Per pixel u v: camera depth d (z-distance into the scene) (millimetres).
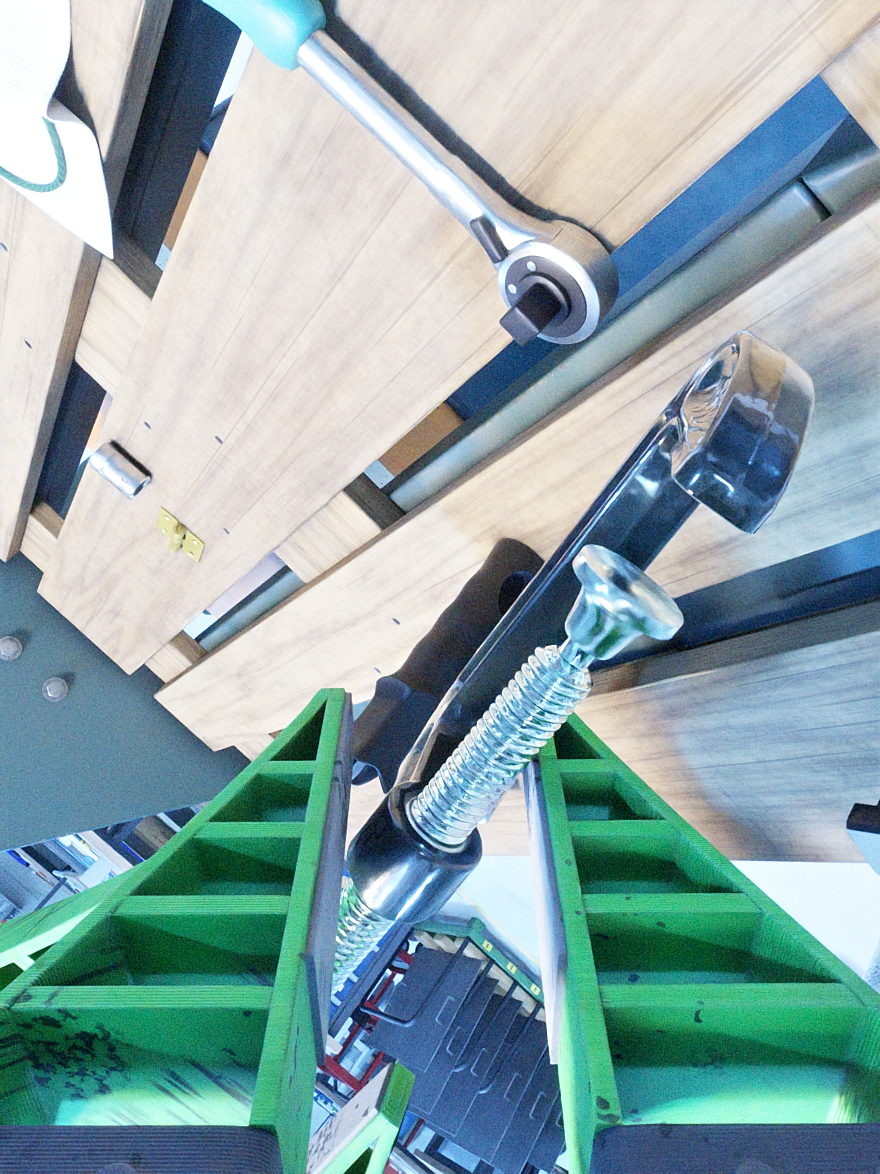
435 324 421
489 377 1580
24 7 428
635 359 383
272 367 520
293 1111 104
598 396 394
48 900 7288
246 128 404
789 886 2759
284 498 619
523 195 346
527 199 346
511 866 4036
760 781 527
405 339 440
